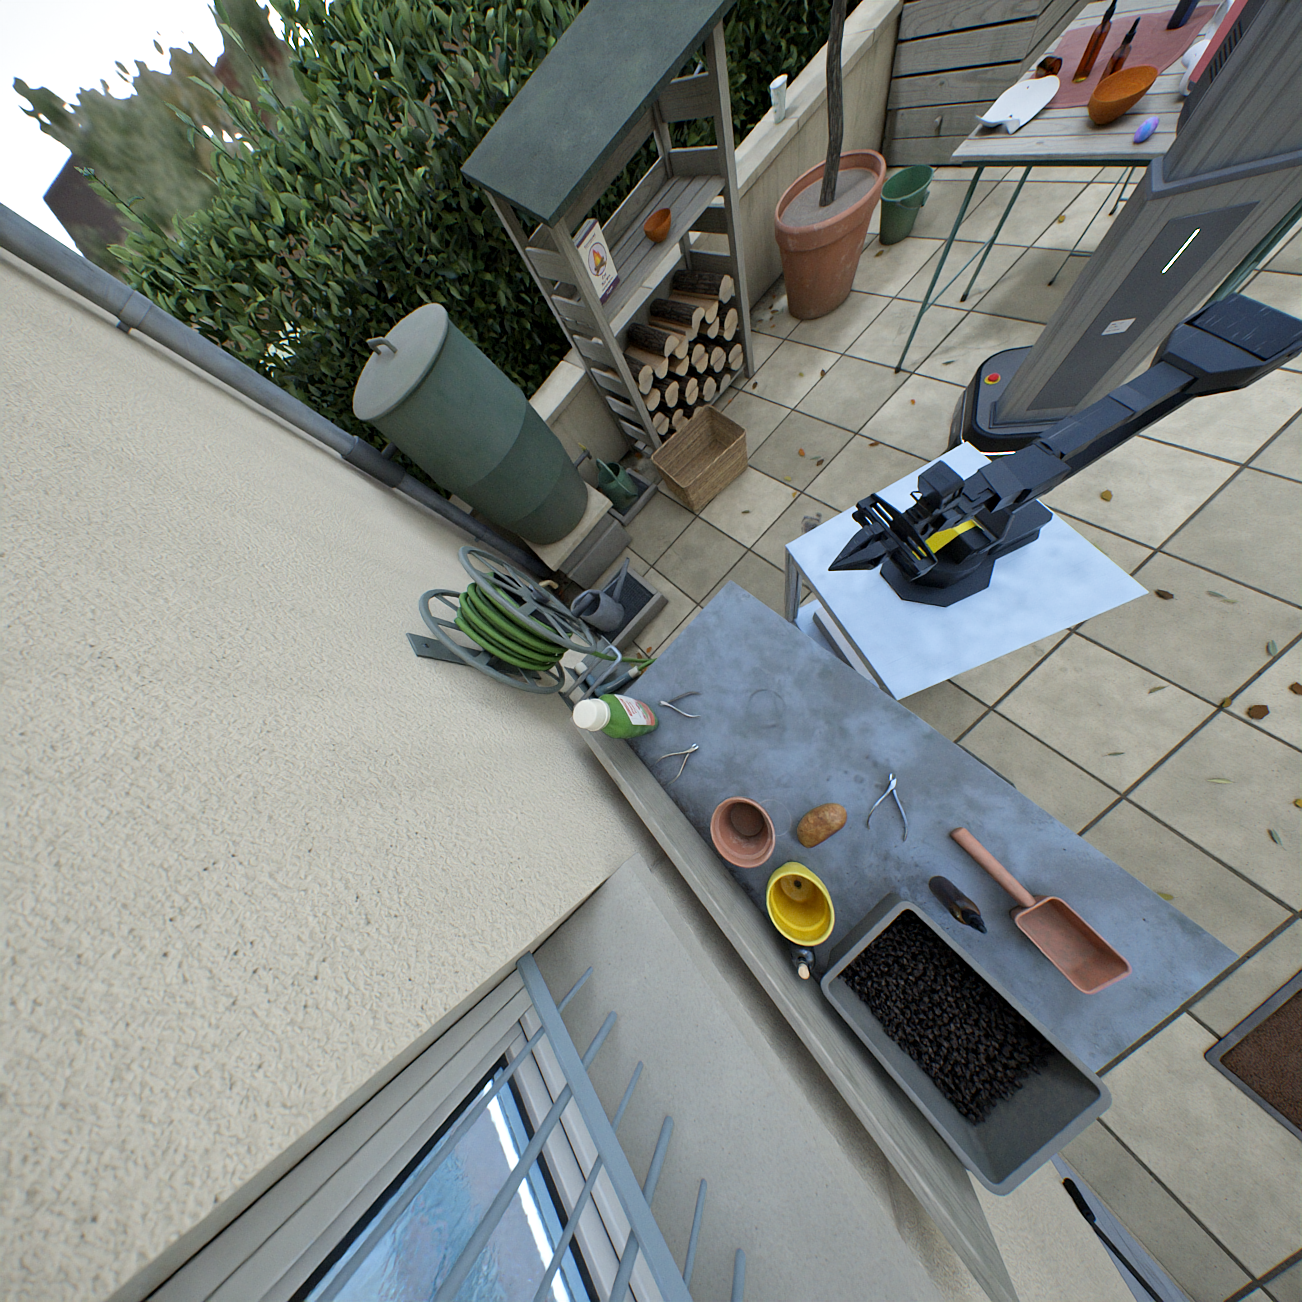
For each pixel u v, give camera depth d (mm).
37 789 207
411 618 683
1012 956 467
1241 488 1062
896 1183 439
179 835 236
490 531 1654
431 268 1371
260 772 300
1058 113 866
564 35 996
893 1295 306
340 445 1099
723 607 763
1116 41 849
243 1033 194
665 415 1834
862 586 758
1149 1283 690
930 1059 467
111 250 1053
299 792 309
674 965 442
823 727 627
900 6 1485
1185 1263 779
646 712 700
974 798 523
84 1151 143
